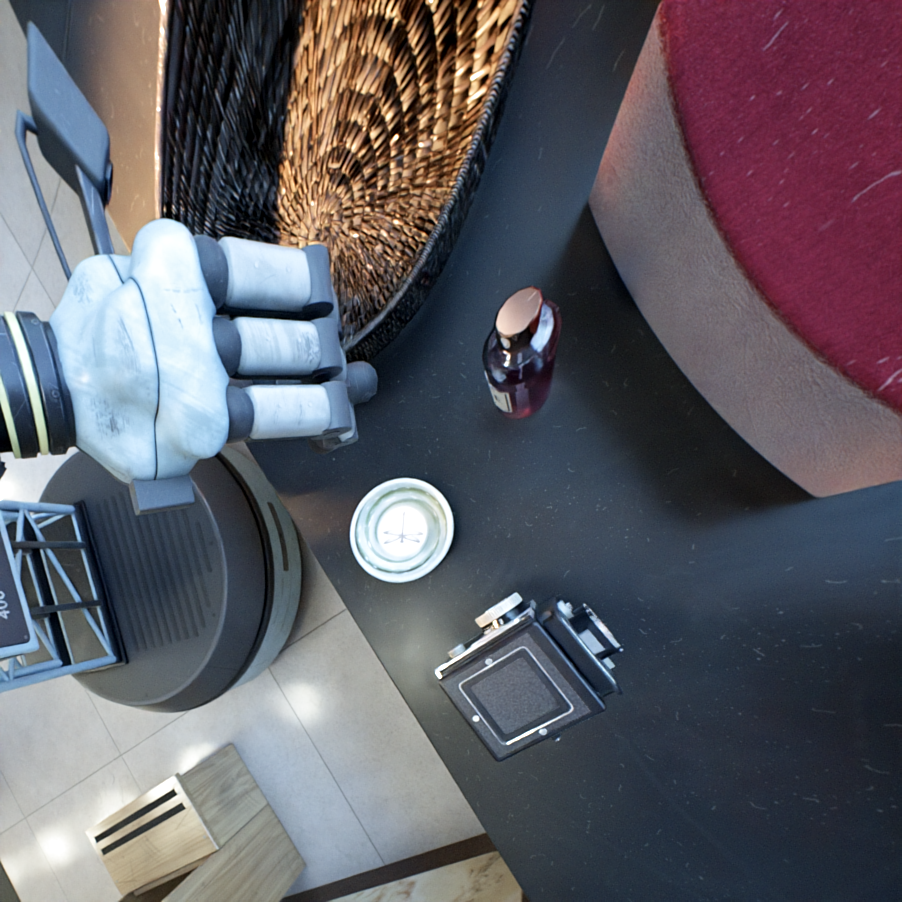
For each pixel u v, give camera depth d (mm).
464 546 484
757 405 361
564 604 431
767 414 360
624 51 412
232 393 237
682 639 422
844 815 415
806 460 366
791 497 392
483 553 478
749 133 319
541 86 426
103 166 251
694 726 429
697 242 335
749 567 402
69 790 1712
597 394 420
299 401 254
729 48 322
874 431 323
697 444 402
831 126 312
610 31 415
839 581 392
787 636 402
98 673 1114
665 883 461
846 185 310
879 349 308
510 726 354
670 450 407
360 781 1188
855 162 310
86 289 235
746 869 439
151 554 984
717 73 323
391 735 1131
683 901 460
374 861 1208
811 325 312
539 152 426
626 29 412
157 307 213
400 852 1172
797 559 395
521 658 343
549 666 336
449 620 503
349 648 1141
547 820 493
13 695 1766
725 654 414
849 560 389
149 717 1475
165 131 484
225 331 231
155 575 989
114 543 1022
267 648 1070
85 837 1716
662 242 357
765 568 400
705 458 401
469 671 361
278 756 1285
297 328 252
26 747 1784
